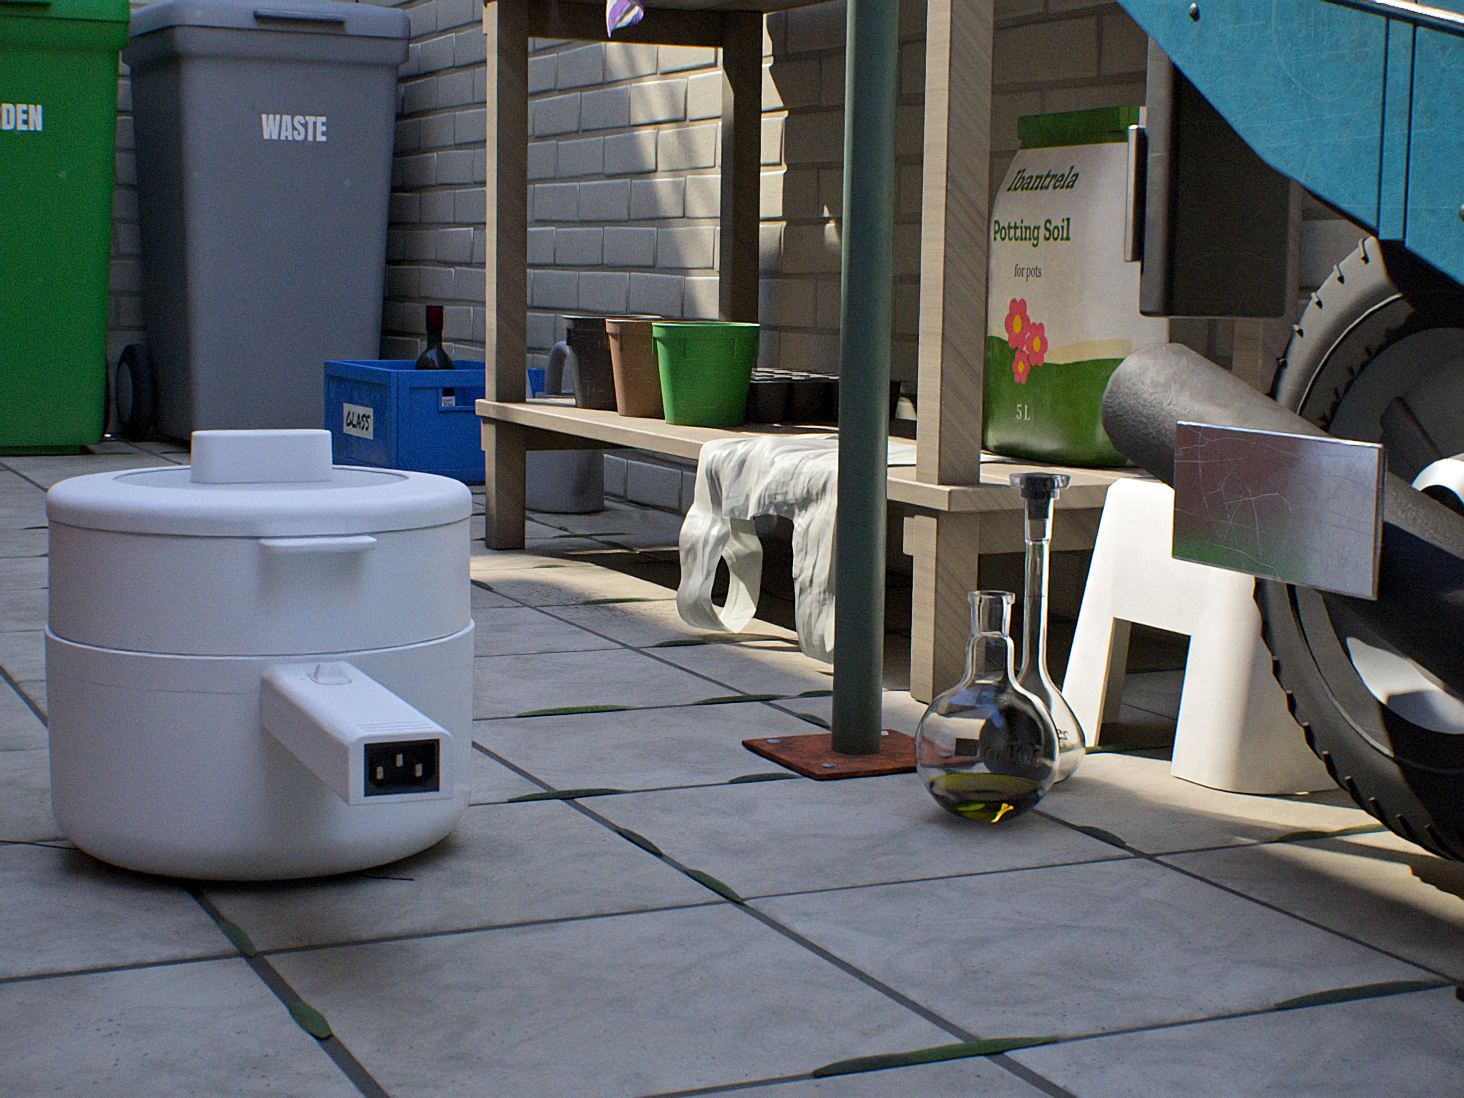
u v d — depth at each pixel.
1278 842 1.679
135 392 4.881
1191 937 1.428
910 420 2.990
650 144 3.758
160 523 1.449
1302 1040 1.243
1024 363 2.417
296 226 4.685
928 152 2.125
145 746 1.468
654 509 3.806
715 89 3.528
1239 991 1.324
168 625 1.456
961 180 2.104
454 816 1.569
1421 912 1.494
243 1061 1.185
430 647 1.521
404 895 1.492
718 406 2.812
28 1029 1.229
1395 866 1.608
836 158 3.184
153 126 4.750
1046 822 1.717
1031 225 2.396
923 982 1.331
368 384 4.149
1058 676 2.316
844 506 1.895
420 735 1.262
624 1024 1.253
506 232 3.188
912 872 1.572
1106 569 1.985
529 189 4.268
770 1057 1.205
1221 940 1.423
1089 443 2.329
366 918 1.440
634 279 3.837
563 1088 1.156
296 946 1.387
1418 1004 1.307
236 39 4.546
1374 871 1.594
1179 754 1.876
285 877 1.497
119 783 1.479
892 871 1.574
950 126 2.093
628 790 1.807
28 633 2.482
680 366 2.806
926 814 1.737
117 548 1.464
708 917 1.458
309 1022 1.237
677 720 2.079
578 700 2.160
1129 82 2.566
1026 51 2.746
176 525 1.447
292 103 4.636
